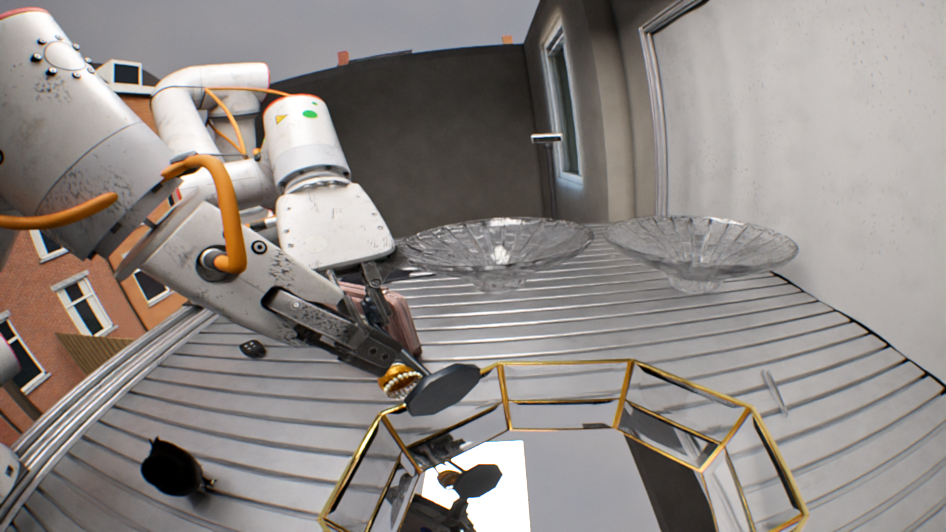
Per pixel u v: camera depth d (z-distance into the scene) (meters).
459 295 0.663
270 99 2.735
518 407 0.340
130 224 0.096
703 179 0.819
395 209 3.344
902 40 0.137
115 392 0.322
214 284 0.120
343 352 0.160
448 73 2.713
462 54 2.620
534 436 0.295
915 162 0.220
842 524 0.102
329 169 0.307
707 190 0.815
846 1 0.174
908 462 0.119
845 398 0.240
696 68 0.669
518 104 2.867
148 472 0.157
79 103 0.059
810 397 0.264
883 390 0.223
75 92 0.056
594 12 1.025
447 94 2.815
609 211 1.459
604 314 0.530
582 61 1.282
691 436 0.259
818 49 0.294
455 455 0.278
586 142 1.570
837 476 0.153
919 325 0.238
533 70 2.441
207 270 0.124
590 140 1.500
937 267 0.211
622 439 0.275
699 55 0.633
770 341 0.390
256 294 0.135
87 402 0.268
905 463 0.120
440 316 0.580
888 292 0.307
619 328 0.483
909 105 0.191
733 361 0.362
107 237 0.091
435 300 0.642
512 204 3.333
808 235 0.482
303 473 0.252
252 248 0.132
